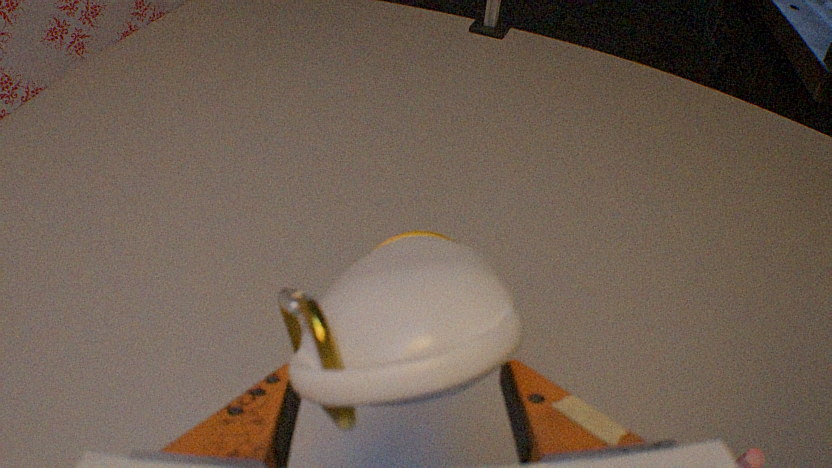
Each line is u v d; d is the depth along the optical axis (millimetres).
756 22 2326
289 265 503
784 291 518
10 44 640
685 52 3341
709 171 671
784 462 372
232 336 442
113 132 647
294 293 124
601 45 3203
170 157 612
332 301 123
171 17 933
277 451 114
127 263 489
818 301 510
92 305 449
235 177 591
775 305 502
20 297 445
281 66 786
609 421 114
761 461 286
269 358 430
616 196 612
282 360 429
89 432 362
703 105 814
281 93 727
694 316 487
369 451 379
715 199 627
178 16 936
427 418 402
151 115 677
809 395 420
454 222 560
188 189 572
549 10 3577
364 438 387
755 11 2358
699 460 78
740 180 665
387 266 132
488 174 622
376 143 652
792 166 712
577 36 3266
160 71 769
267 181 589
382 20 934
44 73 723
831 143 793
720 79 2911
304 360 115
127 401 387
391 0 3459
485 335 99
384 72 786
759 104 2150
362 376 95
